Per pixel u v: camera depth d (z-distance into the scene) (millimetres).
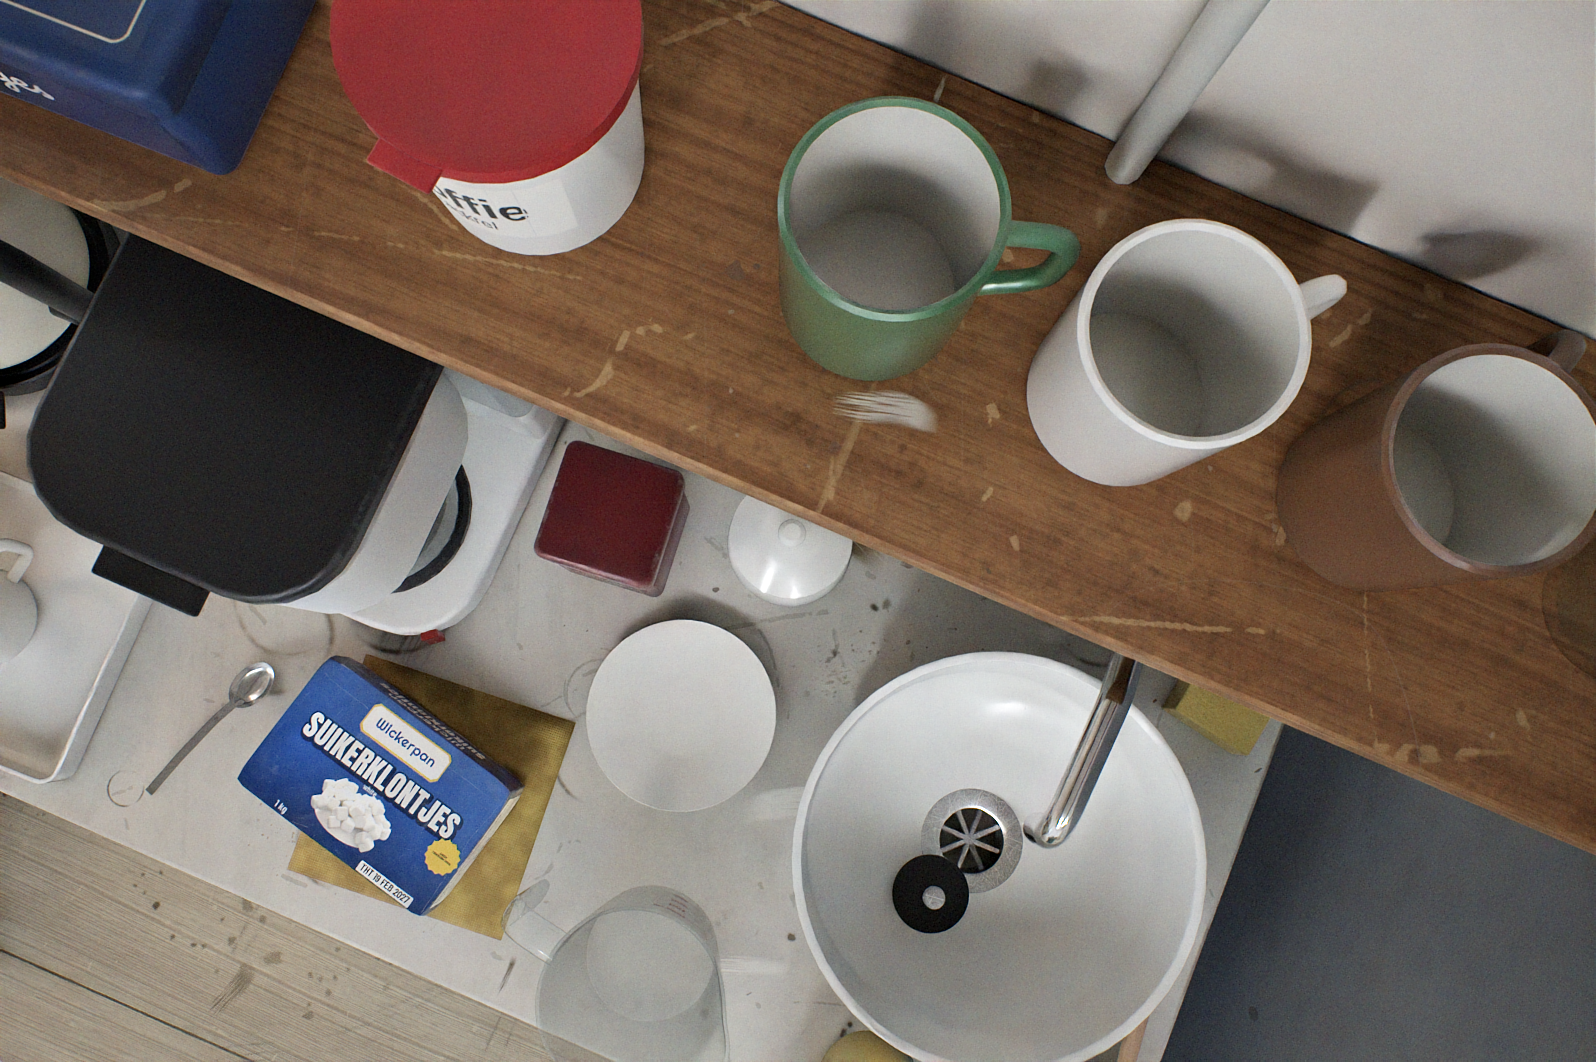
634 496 816
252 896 895
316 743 855
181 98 438
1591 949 603
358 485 614
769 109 504
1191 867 790
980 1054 785
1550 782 479
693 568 932
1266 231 504
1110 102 485
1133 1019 771
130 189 493
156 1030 1735
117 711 908
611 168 446
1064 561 485
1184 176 506
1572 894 632
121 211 492
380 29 402
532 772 909
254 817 901
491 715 913
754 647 926
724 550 934
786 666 925
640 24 403
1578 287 475
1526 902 663
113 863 1762
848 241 492
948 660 794
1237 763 925
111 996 1739
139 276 624
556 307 492
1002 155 505
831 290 402
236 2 451
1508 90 389
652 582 818
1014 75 494
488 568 893
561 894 900
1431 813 785
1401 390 403
